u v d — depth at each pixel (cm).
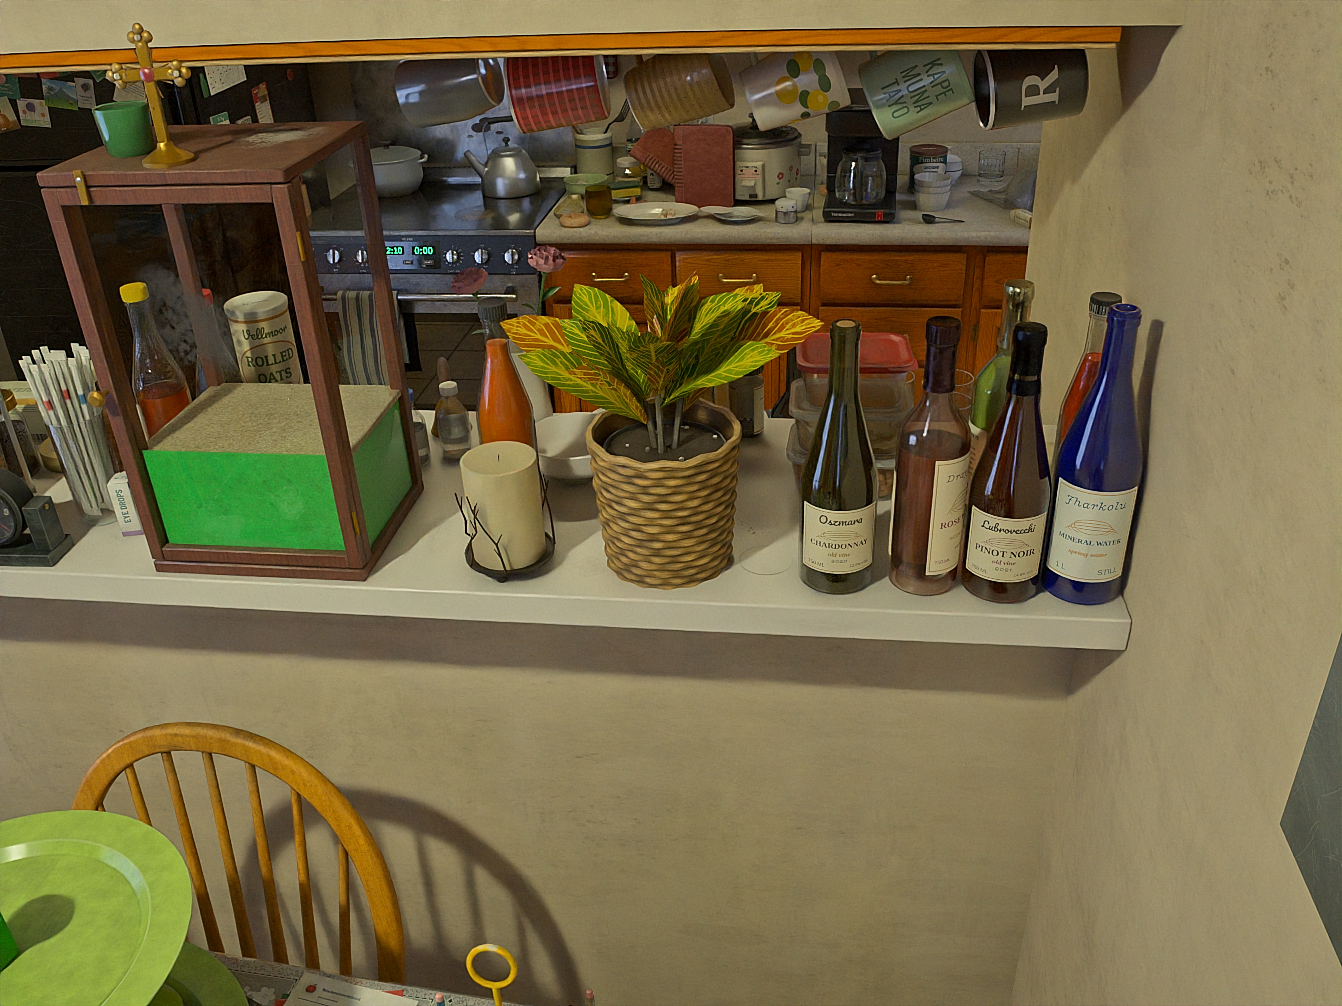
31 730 175.7
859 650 147.5
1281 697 79.6
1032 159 355.1
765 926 176.1
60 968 98.4
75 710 172.1
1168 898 102.7
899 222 317.2
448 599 127.9
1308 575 75.9
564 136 371.9
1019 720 149.8
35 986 96.8
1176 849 101.1
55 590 135.0
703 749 159.4
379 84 371.0
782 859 168.3
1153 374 113.5
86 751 176.4
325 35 117.0
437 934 187.4
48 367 131.5
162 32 118.9
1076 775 140.4
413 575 130.4
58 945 100.6
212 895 190.2
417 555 134.2
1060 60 124.0
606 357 118.5
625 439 127.7
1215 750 92.4
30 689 171.1
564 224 323.3
